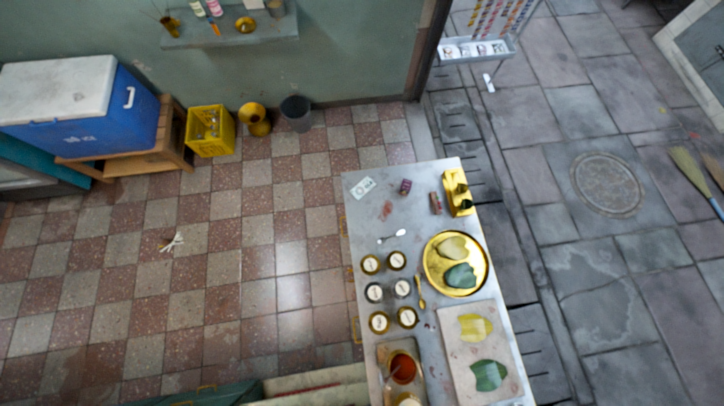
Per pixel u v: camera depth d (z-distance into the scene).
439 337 1.068
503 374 1.006
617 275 2.012
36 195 1.980
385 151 2.330
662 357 1.826
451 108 2.512
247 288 1.900
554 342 1.843
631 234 2.133
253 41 1.419
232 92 2.105
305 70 2.013
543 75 2.693
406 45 1.942
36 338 1.753
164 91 1.993
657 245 2.105
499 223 2.128
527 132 2.443
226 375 1.713
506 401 0.999
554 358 1.804
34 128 1.475
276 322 1.829
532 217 2.155
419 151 2.337
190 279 1.910
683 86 2.697
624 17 3.036
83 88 1.477
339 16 1.660
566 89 2.637
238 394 1.385
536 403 1.712
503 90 2.608
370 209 1.249
